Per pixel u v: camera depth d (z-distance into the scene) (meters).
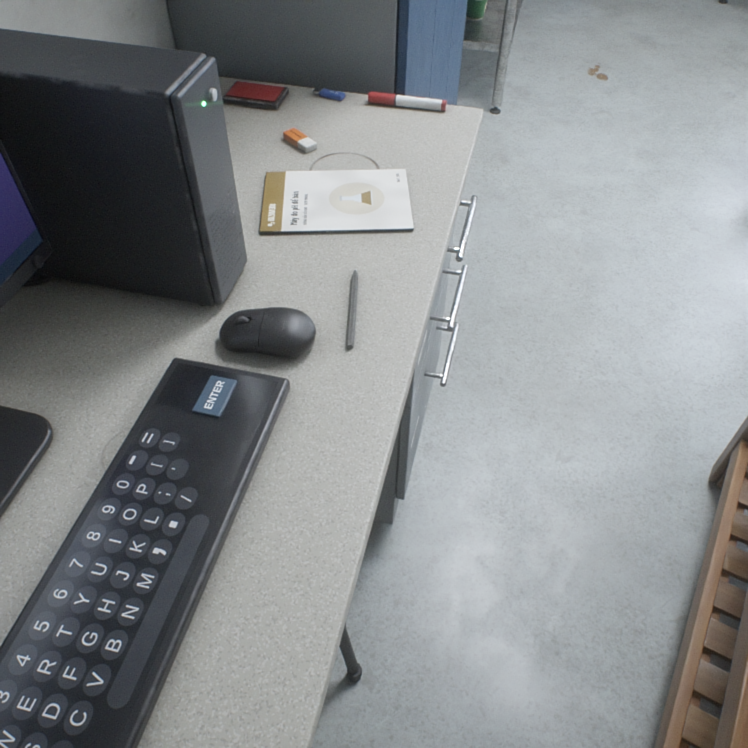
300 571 0.595
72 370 0.750
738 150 2.496
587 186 2.332
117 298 0.829
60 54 0.665
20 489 0.648
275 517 0.630
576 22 3.272
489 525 1.462
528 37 3.152
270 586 0.586
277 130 1.101
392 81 1.221
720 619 1.328
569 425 1.644
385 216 0.936
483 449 1.595
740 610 1.169
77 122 0.659
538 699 1.228
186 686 0.531
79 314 0.810
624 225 2.185
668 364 1.780
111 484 0.632
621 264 2.053
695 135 2.567
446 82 1.794
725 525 1.263
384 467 0.669
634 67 2.950
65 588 0.564
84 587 0.565
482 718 1.206
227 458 0.652
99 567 0.577
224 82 1.212
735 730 0.774
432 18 1.377
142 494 0.625
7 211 0.646
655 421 1.654
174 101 0.619
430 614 1.331
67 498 0.642
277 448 0.682
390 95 1.147
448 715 1.209
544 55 3.024
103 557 0.583
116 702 0.505
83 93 0.633
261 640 0.555
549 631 1.310
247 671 0.538
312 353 0.770
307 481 0.657
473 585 1.371
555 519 1.473
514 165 2.418
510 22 2.407
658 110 2.695
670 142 2.531
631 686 1.244
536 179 2.359
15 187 0.651
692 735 1.038
